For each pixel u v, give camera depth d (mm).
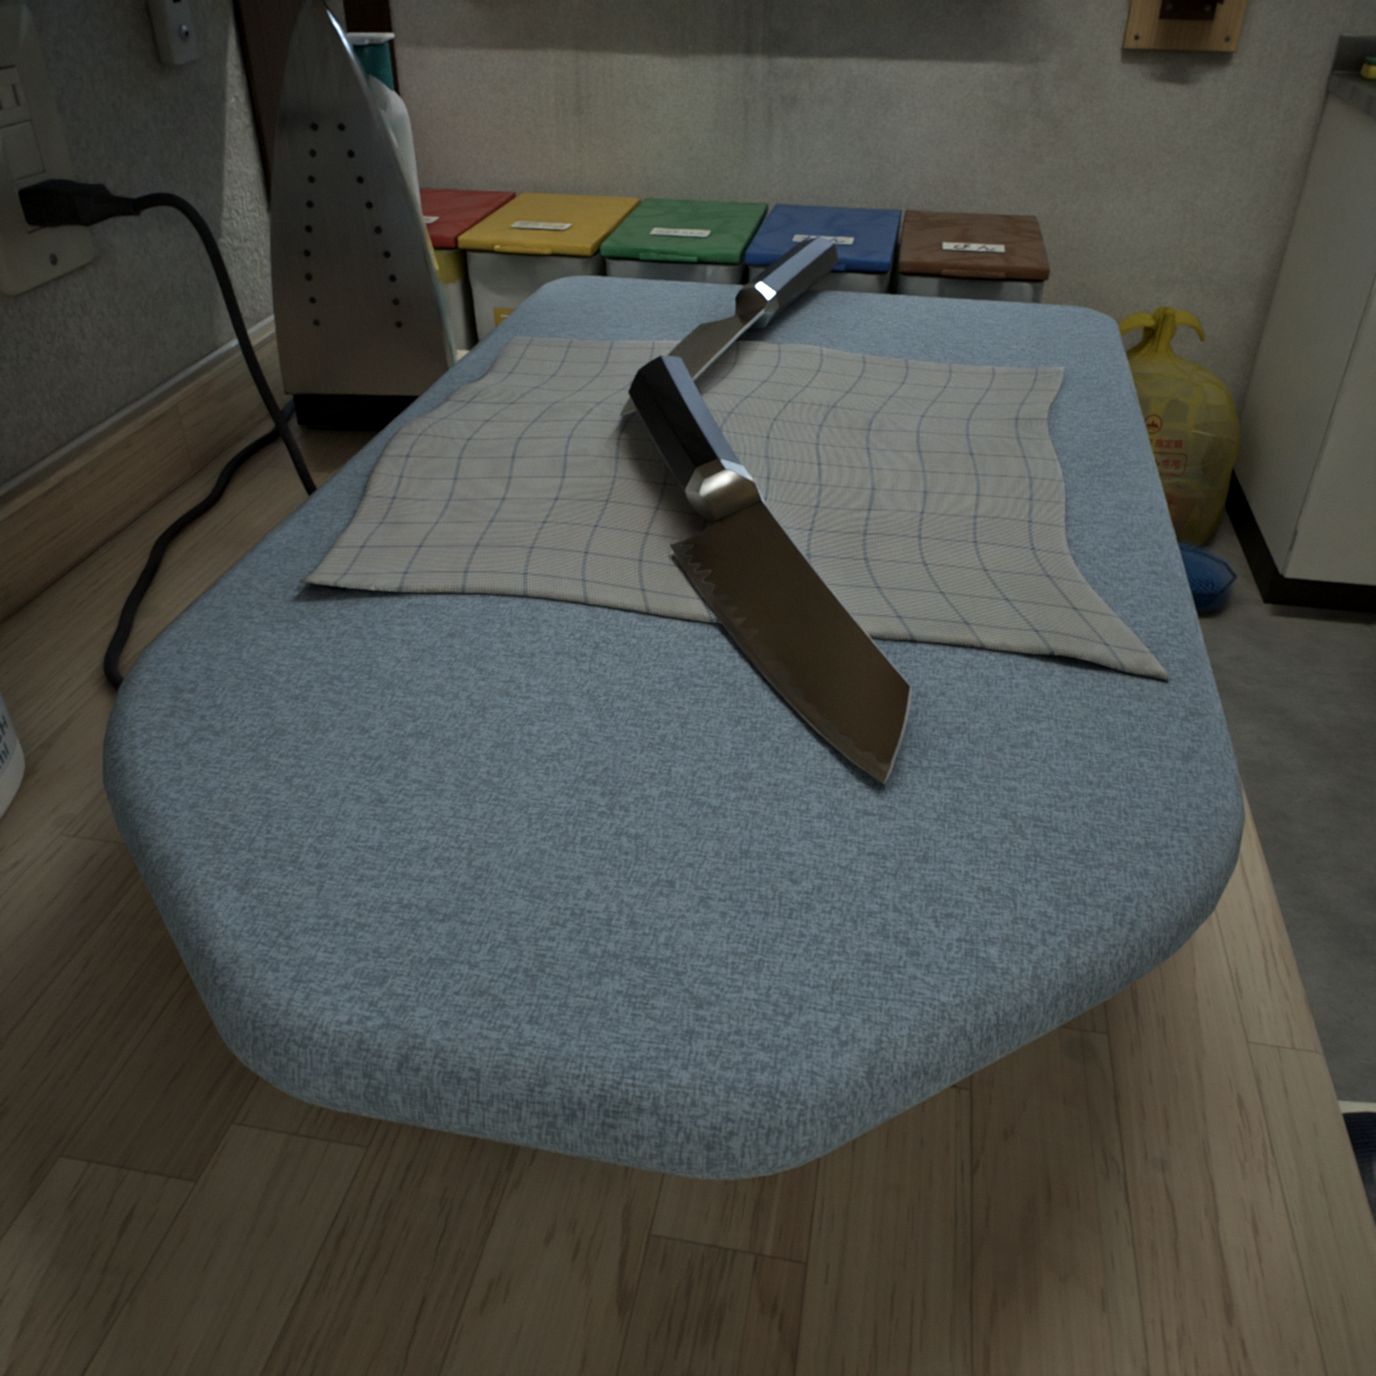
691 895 306
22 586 589
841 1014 274
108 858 442
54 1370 291
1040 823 330
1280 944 408
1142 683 387
